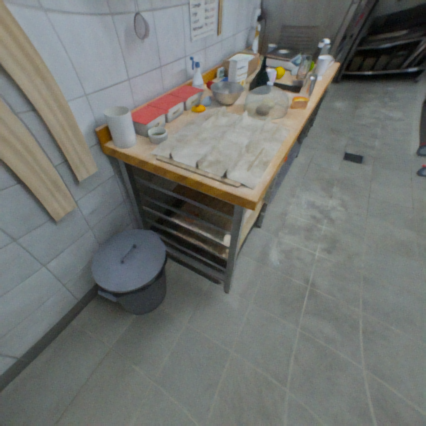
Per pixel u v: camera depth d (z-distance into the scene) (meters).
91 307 1.447
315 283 1.592
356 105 3.704
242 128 1.206
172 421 1.127
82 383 1.218
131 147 1.075
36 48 0.815
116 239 1.275
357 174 2.468
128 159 1.062
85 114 0.989
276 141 1.134
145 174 1.482
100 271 1.142
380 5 3.835
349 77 4.579
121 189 1.338
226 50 1.845
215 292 1.525
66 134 0.886
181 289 1.534
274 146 1.104
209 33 1.560
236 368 1.247
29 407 1.200
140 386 1.197
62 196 0.960
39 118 0.858
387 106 3.621
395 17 4.328
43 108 0.803
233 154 1.034
